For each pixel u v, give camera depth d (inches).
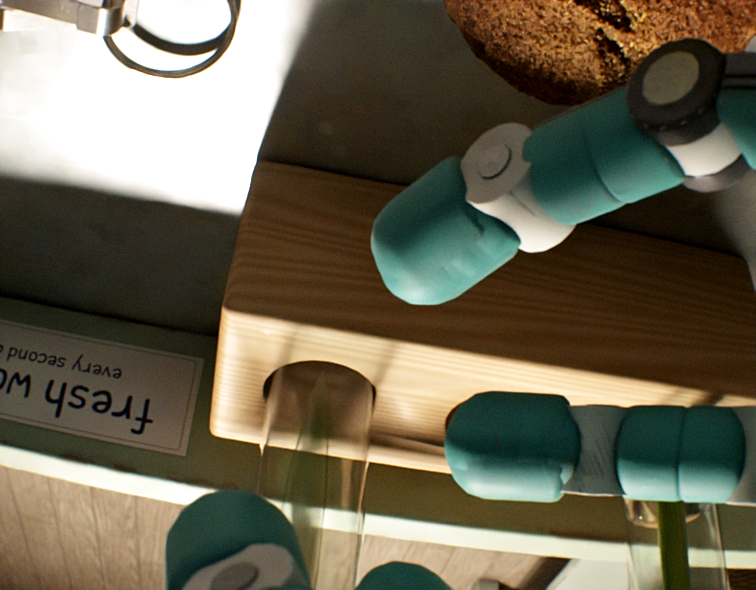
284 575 4.28
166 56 10.14
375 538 81.05
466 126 10.74
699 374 10.31
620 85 9.90
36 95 10.54
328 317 9.70
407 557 83.56
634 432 6.41
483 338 9.97
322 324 9.67
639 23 9.09
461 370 10.07
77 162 11.30
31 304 13.15
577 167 5.64
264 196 10.70
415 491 12.53
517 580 86.66
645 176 5.51
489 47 9.60
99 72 10.30
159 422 12.34
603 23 9.12
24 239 12.33
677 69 5.25
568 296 10.68
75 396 12.28
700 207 11.45
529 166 5.82
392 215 6.36
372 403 10.85
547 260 11.01
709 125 5.10
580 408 6.64
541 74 9.75
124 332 13.21
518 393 6.96
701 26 9.05
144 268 12.66
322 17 9.75
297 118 10.75
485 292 10.43
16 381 12.19
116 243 12.33
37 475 76.92
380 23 9.78
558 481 6.61
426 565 84.65
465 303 10.25
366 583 6.08
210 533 4.74
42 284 12.99
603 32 9.31
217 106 10.65
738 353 10.69
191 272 12.68
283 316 9.62
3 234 12.27
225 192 11.61
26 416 11.87
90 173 11.43
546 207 5.88
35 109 10.69
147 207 11.84
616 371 10.09
